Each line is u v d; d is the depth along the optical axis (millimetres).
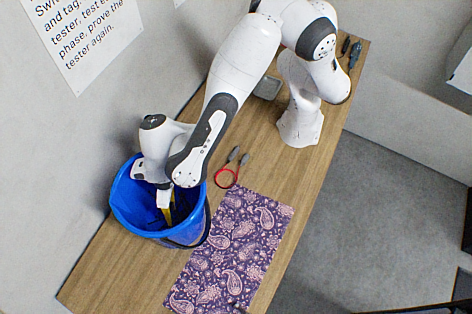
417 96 1683
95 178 927
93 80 749
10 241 657
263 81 1343
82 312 871
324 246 1839
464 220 1874
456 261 1731
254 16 550
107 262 960
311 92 915
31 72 557
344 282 1719
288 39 591
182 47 1094
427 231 1853
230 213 1048
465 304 708
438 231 1847
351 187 2038
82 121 773
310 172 1123
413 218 1905
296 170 1128
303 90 973
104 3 656
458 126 1668
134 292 912
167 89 1127
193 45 1162
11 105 541
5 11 439
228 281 932
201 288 921
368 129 2146
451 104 1580
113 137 936
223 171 1131
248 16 554
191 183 682
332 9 641
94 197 958
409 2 1263
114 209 780
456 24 1205
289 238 1000
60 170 760
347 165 2124
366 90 1869
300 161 1147
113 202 809
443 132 1776
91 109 788
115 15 709
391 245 1820
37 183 693
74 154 792
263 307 889
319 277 1742
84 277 931
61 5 547
